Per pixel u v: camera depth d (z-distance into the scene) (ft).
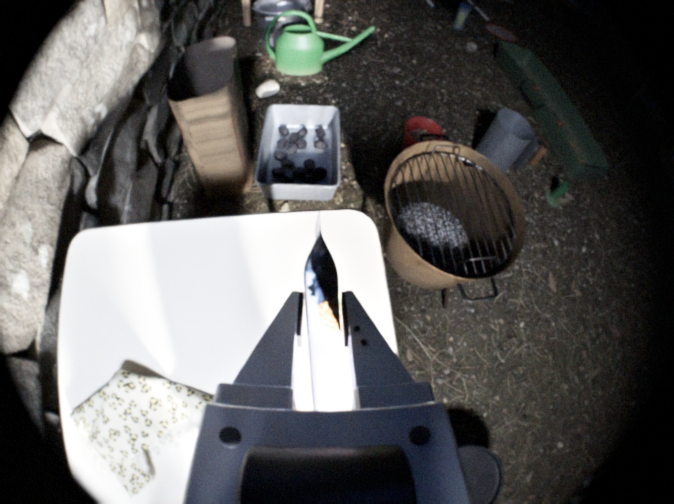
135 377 0.798
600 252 3.468
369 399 0.317
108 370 0.835
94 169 1.583
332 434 0.242
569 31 8.058
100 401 0.747
